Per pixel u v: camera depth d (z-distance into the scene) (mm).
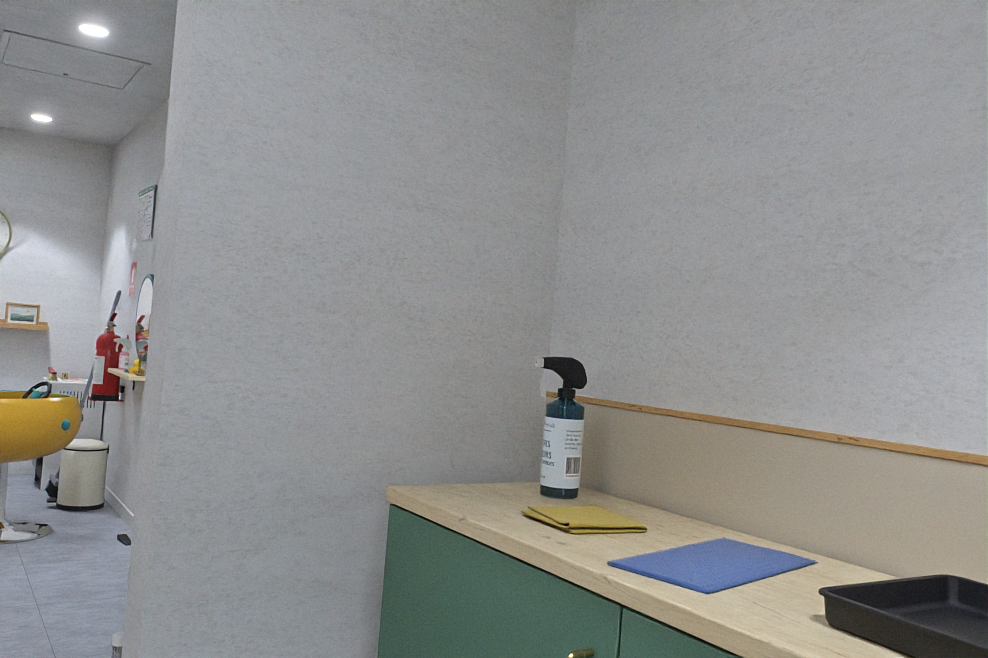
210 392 1418
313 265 1509
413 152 1610
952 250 1102
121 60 3959
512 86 1728
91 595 3411
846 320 1222
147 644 1375
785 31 1350
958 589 984
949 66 1123
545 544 1141
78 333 5945
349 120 1538
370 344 1573
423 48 1615
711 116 1467
